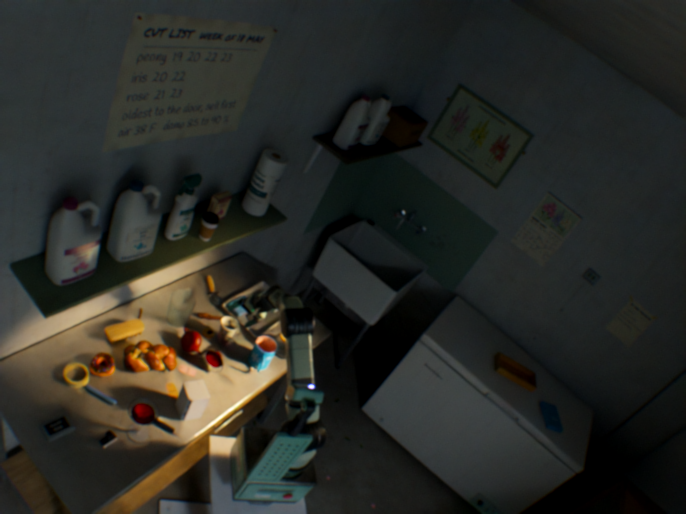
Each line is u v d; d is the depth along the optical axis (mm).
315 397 1297
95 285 1433
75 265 1346
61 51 1034
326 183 2977
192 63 1429
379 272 3682
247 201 2093
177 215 1691
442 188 3335
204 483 2466
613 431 3127
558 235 2998
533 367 3160
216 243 1862
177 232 1741
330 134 2526
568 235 2962
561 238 2992
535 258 3123
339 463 2964
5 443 1881
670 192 2548
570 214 2917
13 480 1820
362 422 3308
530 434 2724
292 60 1842
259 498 1587
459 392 2886
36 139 1142
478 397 2826
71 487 1348
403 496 2969
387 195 3576
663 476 2673
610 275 2888
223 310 2260
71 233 1262
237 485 1544
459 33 2939
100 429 1546
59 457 1399
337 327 3951
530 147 2935
